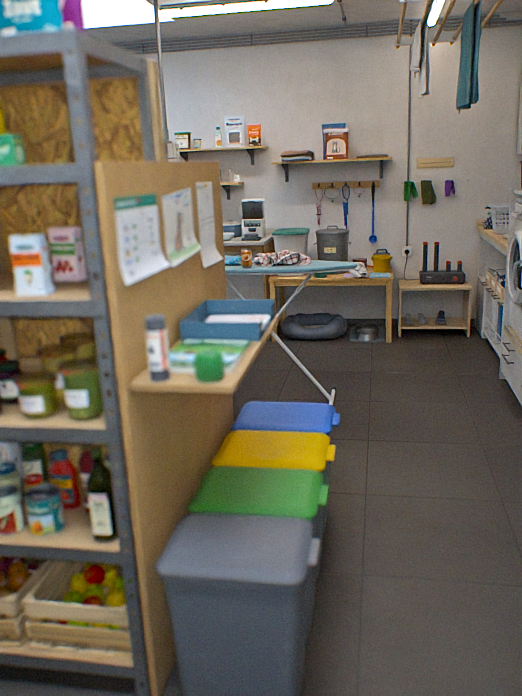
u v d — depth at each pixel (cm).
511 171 541.2
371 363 487.6
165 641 190.4
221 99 566.1
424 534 262.8
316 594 229.0
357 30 530.3
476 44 304.8
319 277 535.4
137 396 166.6
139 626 178.8
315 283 538.0
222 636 170.3
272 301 223.8
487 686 186.2
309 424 252.0
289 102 556.9
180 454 203.3
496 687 185.7
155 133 185.7
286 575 160.8
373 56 535.4
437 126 541.6
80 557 176.0
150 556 177.2
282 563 164.9
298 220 583.4
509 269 406.7
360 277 531.8
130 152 192.3
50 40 139.2
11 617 190.5
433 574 237.3
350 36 532.5
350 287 592.0
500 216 481.3
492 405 395.5
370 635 208.1
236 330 193.8
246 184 582.7
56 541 179.0
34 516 179.7
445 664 194.9
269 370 480.7
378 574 238.6
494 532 262.1
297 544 172.9
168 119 578.8
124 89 187.5
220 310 227.7
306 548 172.2
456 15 513.0
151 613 178.3
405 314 590.0
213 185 240.9
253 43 548.9
